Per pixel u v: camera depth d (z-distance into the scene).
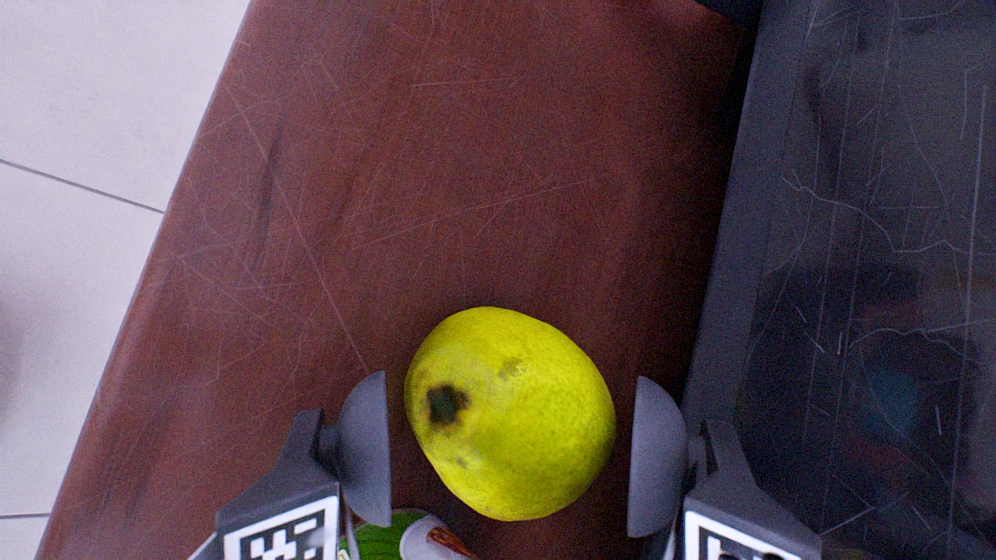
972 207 0.124
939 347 0.121
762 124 0.181
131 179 0.498
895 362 0.127
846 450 0.130
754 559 0.064
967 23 0.137
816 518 0.130
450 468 0.100
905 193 0.137
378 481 0.089
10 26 0.421
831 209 0.152
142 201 0.507
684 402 0.172
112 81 0.478
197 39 0.528
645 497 0.086
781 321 0.153
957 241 0.125
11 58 0.424
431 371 0.104
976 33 0.135
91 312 0.484
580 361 0.118
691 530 0.071
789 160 0.168
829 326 0.142
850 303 0.140
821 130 0.162
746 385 0.156
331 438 0.100
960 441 0.113
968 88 0.132
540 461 0.097
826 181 0.156
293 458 0.081
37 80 0.438
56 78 0.447
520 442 0.096
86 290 0.479
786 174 0.167
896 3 0.155
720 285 0.174
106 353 0.496
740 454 0.083
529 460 0.097
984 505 0.106
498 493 0.099
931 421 0.118
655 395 0.097
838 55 0.165
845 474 0.128
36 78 0.437
